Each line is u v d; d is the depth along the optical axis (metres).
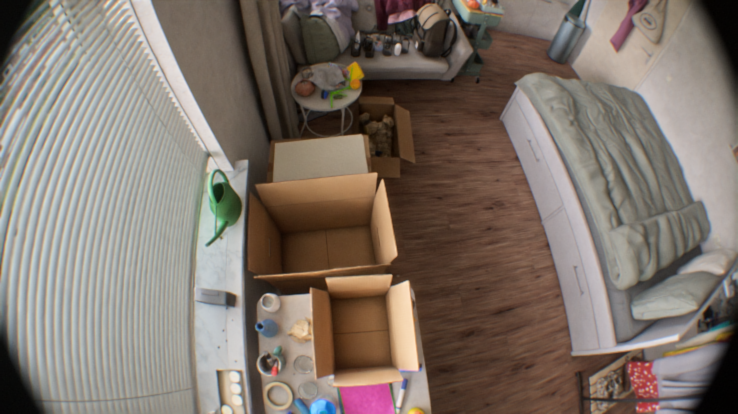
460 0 2.033
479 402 1.438
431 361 1.561
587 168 1.463
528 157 2.104
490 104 2.526
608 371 1.330
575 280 1.564
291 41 1.846
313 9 1.867
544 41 3.273
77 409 0.204
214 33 0.860
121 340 0.401
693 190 1.505
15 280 0.169
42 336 0.197
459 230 1.949
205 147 0.953
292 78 2.133
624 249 1.163
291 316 0.989
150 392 0.440
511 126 2.288
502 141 2.330
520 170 2.207
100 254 0.408
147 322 0.516
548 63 3.003
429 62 2.109
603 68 2.503
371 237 1.547
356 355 0.936
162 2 0.491
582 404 1.364
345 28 2.009
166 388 0.503
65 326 0.263
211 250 0.956
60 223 0.299
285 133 1.964
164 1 0.499
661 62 1.621
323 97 1.712
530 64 2.930
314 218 1.405
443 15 1.790
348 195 1.250
